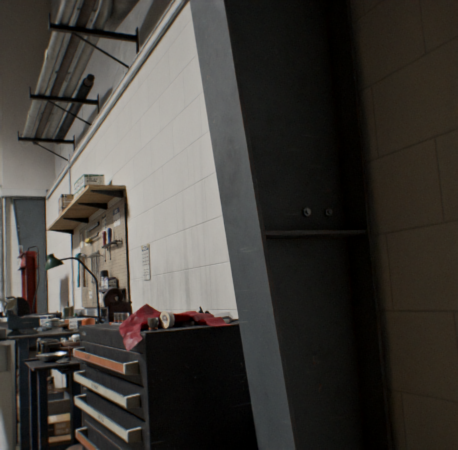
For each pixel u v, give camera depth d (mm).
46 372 2520
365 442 1490
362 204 1494
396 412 1442
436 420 1318
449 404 1281
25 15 8297
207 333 1675
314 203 1528
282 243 1468
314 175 1541
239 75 1370
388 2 1457
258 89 1501
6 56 8102
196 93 2696
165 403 1587
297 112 1545
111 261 4266
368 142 1535
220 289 2454
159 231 3241
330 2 1619
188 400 1620
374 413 1456
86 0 3570
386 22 1465
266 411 1409
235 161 1415
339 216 1558
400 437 1429
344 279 1537
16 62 8150
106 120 4476
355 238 1522
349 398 1492
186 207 2833
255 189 1346
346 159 1556
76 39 4058
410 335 1394
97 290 4363
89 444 2036
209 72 1497
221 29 1406
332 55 1612
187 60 2804
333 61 1608
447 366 1286
